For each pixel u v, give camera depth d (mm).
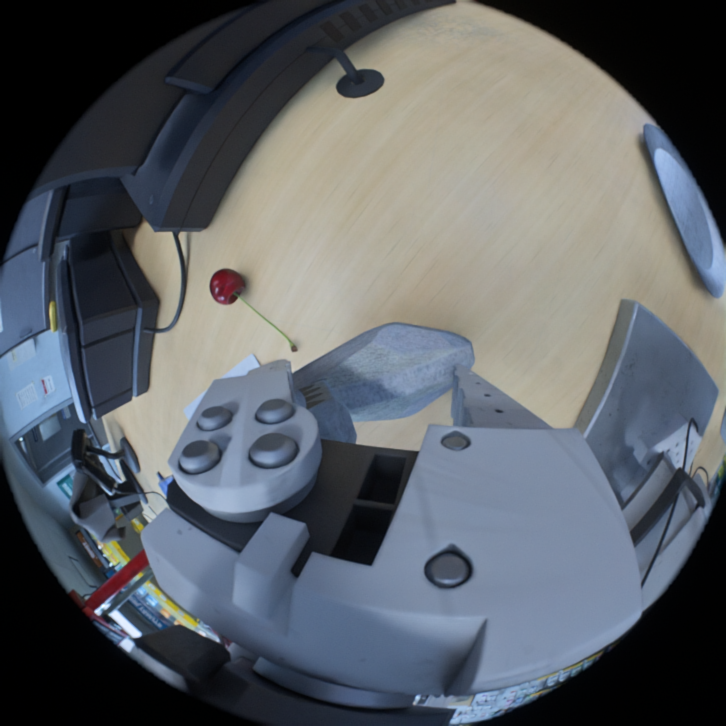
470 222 110
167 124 85
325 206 130
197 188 119
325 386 90
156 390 259
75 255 130
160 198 103
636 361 80
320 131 115
